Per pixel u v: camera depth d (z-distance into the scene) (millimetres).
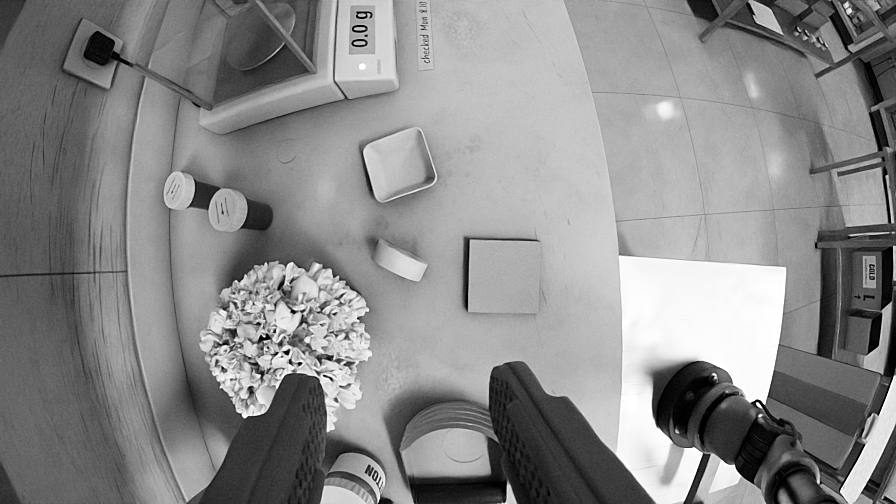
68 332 183
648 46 1169
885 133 805
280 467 51
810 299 1078
